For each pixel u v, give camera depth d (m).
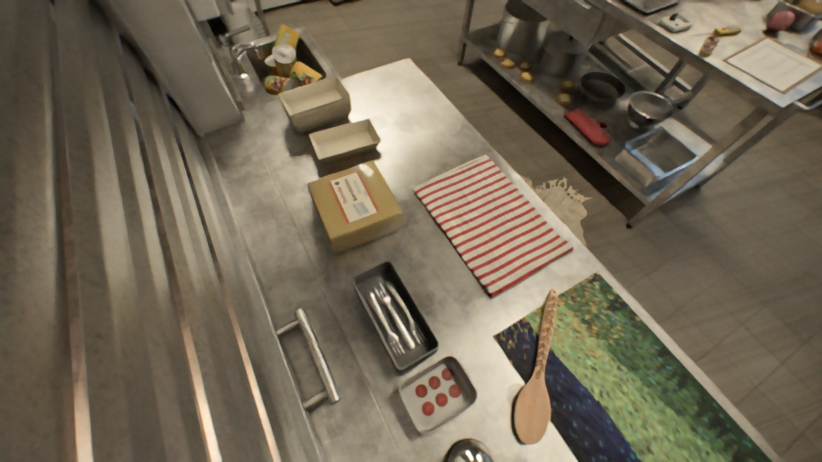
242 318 0.535
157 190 0.474
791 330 1.627
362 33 2.851
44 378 0.196
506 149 2.198
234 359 0.443
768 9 1.460
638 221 1.822
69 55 0.415
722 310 1.670
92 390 0.221
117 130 0.450
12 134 0.264
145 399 0.256
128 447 0.220
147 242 0.377
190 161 0.694
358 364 0.627
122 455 0.214
